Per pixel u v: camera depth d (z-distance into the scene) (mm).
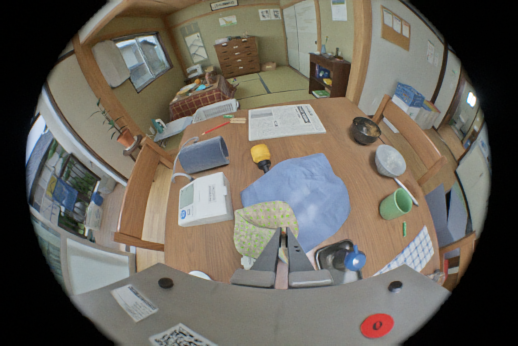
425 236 173
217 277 252
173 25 1507
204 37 2064
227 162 406
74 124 396
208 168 408
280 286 227
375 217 268
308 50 1768
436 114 859
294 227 237
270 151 439
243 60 2521
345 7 469
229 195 354
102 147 776
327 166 299
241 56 2426
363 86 1053
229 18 1740
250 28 2058
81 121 476
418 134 275
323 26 1026
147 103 1494
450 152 823
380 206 264
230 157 450
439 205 352
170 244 308
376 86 1037
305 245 237
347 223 280
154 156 436
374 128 372
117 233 212
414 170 931
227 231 318
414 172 920
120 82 841
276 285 229
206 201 306
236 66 2628
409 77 791
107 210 1248
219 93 1696
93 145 660
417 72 664
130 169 1158
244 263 249
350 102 555
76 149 879
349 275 204
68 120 313
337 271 218
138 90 1328
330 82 1383
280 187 290
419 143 279
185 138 558
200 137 540
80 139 493
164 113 1950
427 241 161
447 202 345
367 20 390
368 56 738
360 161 367
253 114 560
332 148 410
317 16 948
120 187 1450
